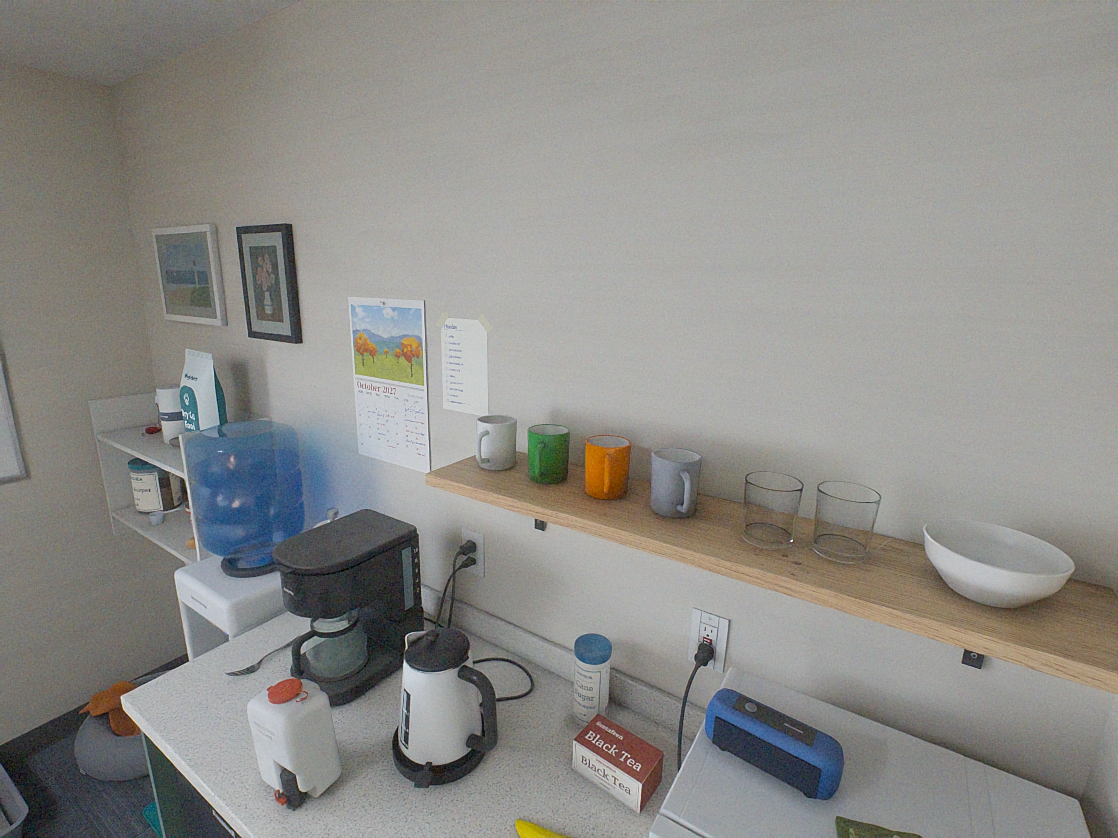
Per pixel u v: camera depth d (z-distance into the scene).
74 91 1.826
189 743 1.011
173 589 2.336
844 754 0.719
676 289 0.919
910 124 0.704
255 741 0.907
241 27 1.432
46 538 1.943
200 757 0.983
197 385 1.623
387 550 1.144
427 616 1.420
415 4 1.104
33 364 1.844
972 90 0.664
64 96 1.806
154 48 1.575
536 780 0.957
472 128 1.085
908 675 0.833
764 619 0.944
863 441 0.806
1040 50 0.624
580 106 0.951
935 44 0.675
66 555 2.000
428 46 1.106
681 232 0.896
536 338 1.097
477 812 0.896
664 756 1.013
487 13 1.017
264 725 0.877
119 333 2.039
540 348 1.096
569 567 1.164
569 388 1.076
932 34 0.674
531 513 0.898
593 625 1.158
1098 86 0.604
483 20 1.024
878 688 0.861
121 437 1.866
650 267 0.937
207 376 1.612
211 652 1.260
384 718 1.085
